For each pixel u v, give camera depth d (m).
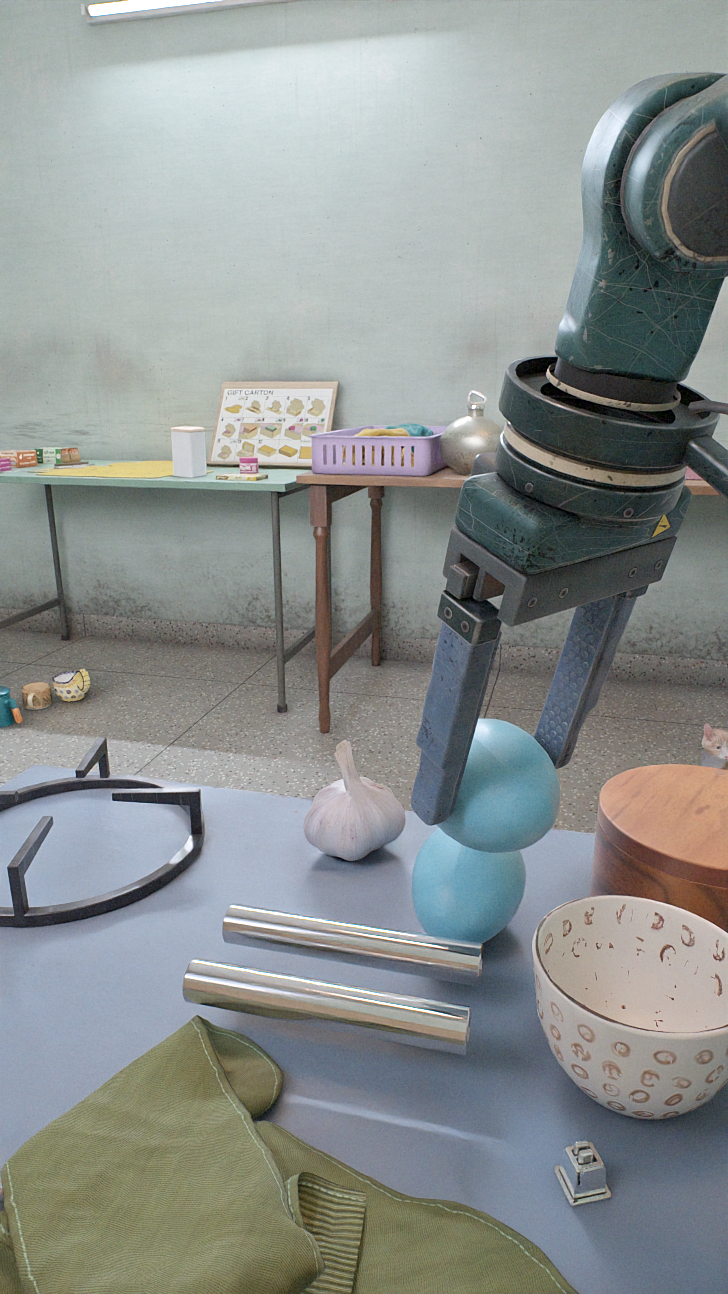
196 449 2.613
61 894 0.473
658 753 2.415
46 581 3.548
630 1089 0.306
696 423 0.246
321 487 2.319
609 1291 0.265
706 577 2.865
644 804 0.440
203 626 3.410
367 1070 0.351
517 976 0.407
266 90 2.763
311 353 2.982
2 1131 0.322
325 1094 0.339
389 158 2.731
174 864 0.488
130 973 0.409
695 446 0.245
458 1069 0.351
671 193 0.195
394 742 2.492
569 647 0.353
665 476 0.256
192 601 3.399
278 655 2.668
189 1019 0.379
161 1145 0.298
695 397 0.279
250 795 0.588
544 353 2.786
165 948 0.427
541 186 2.643
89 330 3.167
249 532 3.245
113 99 2.896
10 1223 0.267
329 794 0.504
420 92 2.652
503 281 2.752
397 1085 0.343
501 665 3.136
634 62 2.486
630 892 0.414
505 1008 0.386
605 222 0.225
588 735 2.541
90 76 2.893
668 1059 0.295
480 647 0.288
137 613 3.481
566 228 2.660
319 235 2.856
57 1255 0.255
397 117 2.690
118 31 2.828
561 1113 0.330
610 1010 0.374
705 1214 0.289
